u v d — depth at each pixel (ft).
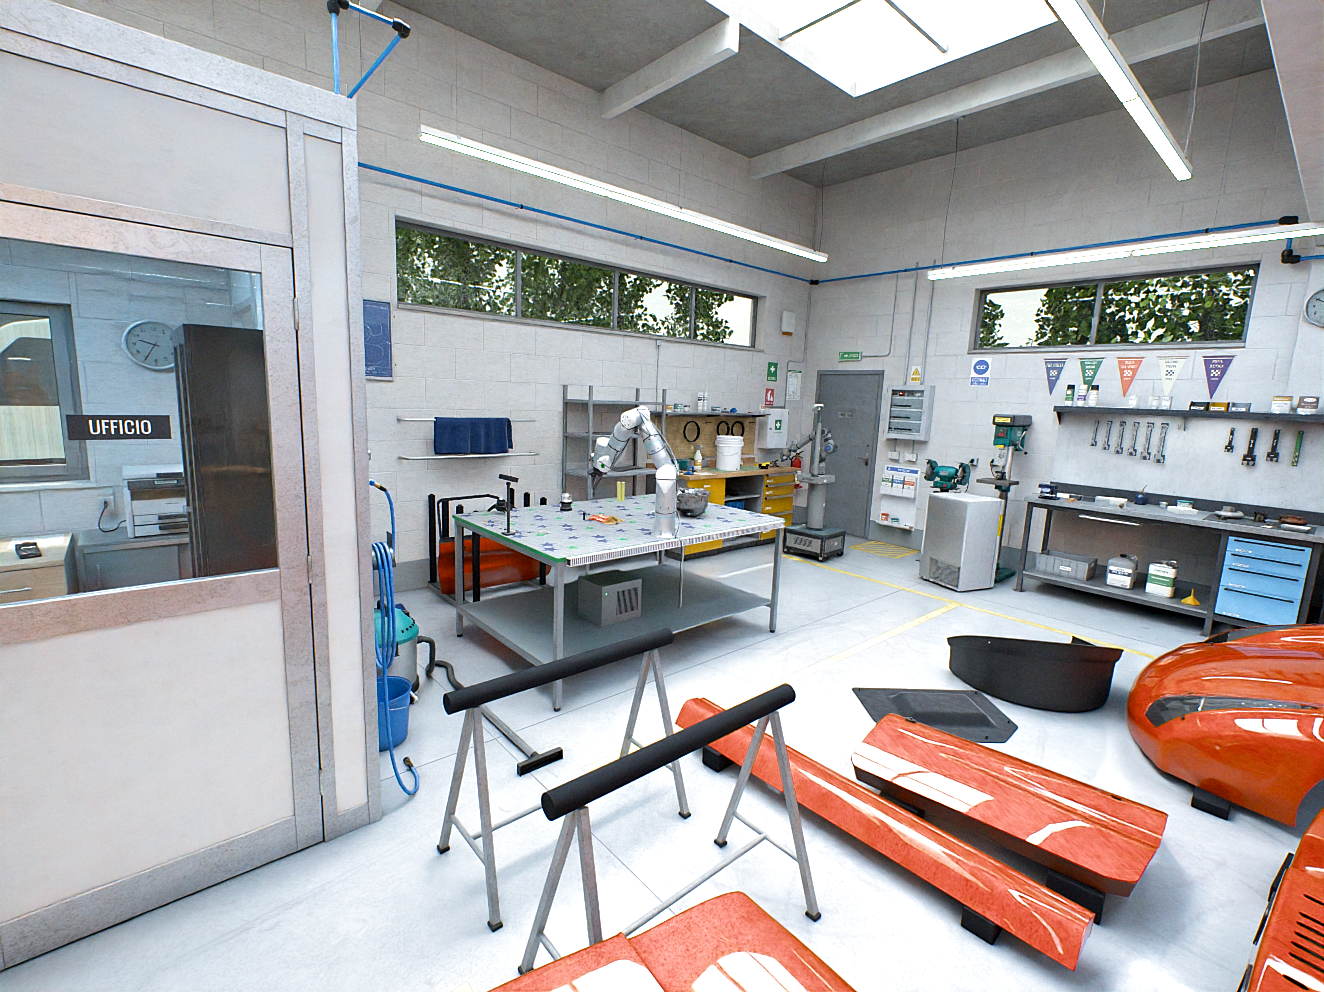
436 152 15.382
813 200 25.468
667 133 20.020
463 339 16.533
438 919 6.362
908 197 22.768
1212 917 6.784
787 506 23.753
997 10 14.402
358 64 13.988
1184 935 6.534
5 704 5.398
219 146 5.798
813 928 6.435
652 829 7.807
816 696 11.508
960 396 21.891
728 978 3.996
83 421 5.469
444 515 15.664
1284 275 15.616
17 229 5.010
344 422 6.863
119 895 6.111
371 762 7.593
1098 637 15.120
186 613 6.138
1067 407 18.560
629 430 11.922
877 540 24.774
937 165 21.892
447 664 12.001
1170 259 17.273
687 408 21.729
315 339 6.557
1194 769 8.889
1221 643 11.930
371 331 14.963
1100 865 6.627
